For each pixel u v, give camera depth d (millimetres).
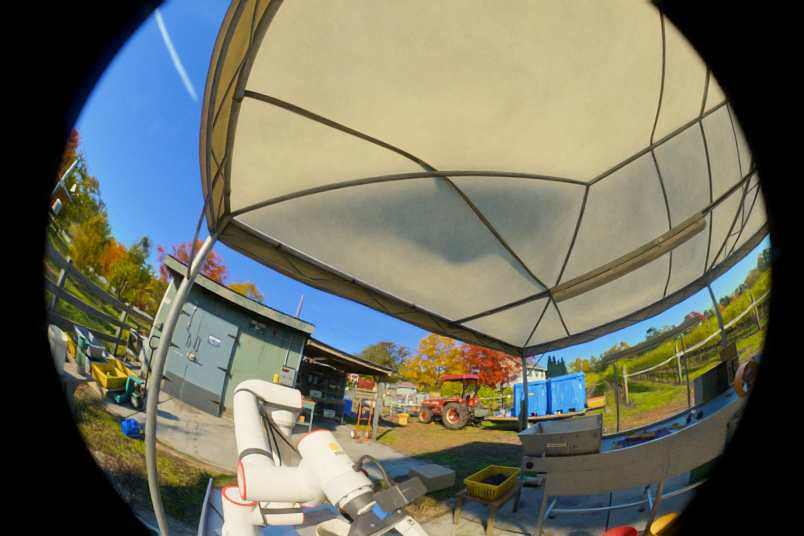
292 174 802
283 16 177
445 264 1258
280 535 194
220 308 3169
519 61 359
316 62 358
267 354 3555
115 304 984
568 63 301
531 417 4766
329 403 6006
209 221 704
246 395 397
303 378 5820
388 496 158
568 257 1491
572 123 572
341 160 798
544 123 609
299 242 1089
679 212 613
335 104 511
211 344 2724
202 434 1311
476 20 251
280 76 367
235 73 251
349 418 6974
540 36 245
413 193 1030
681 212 598
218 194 669
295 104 479
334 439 281
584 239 1360
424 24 280
